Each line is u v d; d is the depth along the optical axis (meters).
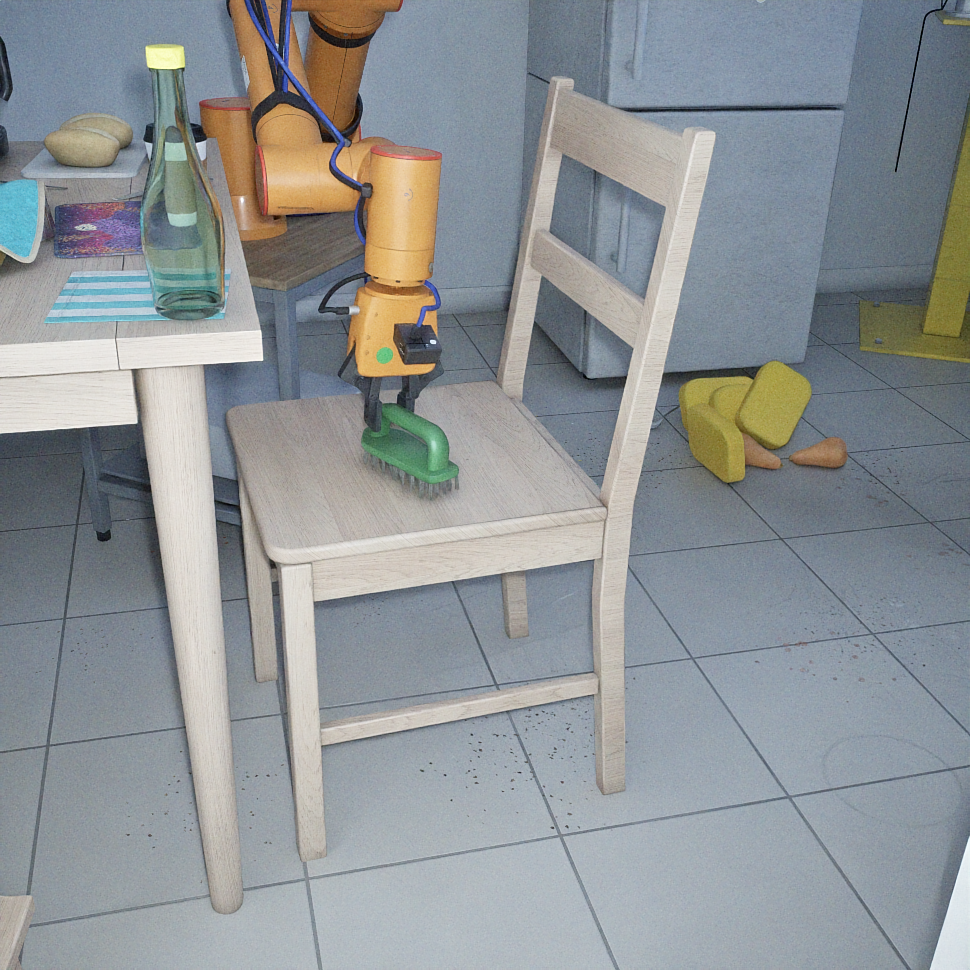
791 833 1.498
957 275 3.179
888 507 2.333
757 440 2.558
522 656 1.834
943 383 2.964
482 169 3.197
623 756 1.528
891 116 3.438
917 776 1.604
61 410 1.017
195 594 1.134
